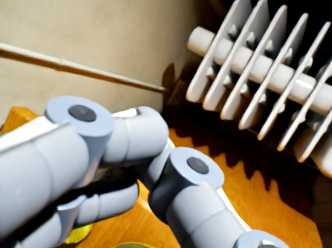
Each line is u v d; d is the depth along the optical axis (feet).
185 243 0.255
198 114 3.961
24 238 0.208
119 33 1.729
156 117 0.275
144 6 1.800
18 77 1.288
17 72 1.270
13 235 0.204
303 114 1.675
